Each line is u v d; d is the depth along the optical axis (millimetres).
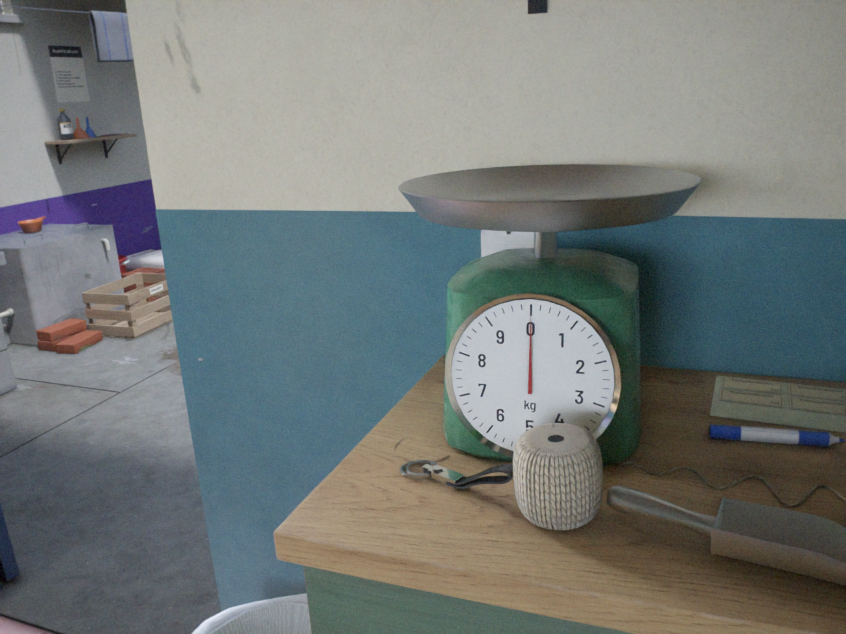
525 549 581
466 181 840
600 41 852
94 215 5018
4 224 4349
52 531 2201
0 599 1894
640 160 877
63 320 4099
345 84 983
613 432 689
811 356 873
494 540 594
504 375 689
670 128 854
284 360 1160
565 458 576
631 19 833
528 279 690
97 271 4315
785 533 563
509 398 693
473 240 984
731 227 861
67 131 4571
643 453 722
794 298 860
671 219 883
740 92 816
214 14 1021
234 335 1182
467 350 694
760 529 571
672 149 860
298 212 1068
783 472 673
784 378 884
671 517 568
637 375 708
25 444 2796
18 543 2144
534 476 585
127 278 4380
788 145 814
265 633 1228
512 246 927
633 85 854
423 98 950
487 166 948
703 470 684
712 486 652
